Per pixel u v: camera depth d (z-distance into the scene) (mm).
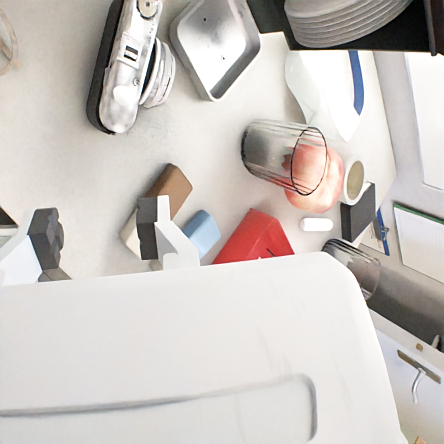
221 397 85
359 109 514
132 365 86
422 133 546
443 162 546
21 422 75
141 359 88
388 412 80
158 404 83
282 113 465
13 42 240
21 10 253
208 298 102
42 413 78
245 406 83
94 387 81
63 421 77
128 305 99
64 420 77
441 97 470
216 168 419
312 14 235
